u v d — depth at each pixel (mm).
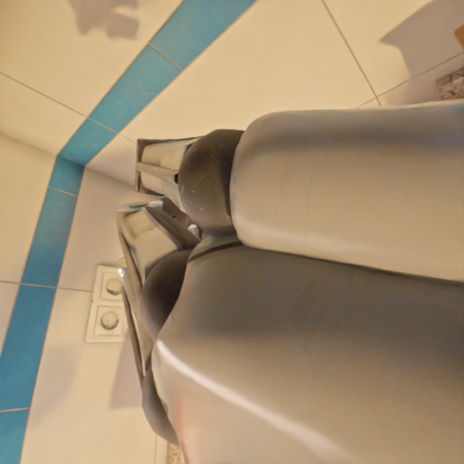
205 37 371
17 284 487
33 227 529
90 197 628
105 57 395
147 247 60
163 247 56
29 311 489
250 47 385
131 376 588
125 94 455
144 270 51
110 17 346
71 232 578
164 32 364
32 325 487
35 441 446
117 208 96
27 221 524
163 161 58
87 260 587
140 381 61
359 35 372
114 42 375
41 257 525
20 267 496
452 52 395
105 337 563
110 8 336
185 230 65
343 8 341
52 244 545
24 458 430
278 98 468
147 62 403
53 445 462
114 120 508
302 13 346
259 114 501
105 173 666
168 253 52
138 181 79
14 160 535
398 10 343
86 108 481
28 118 499
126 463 536
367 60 406
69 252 565
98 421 521
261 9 341
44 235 539
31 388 462
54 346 502
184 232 62
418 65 414
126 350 596
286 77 431
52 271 532
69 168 610
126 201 694
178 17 347
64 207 581
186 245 53
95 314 561
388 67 417
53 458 457
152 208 89
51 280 527
